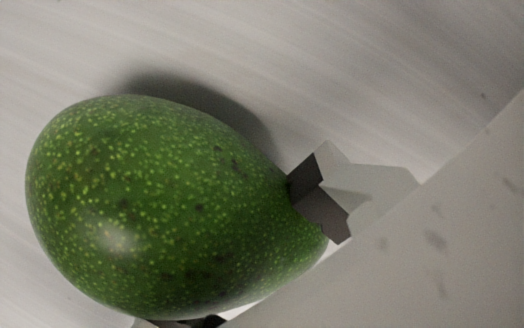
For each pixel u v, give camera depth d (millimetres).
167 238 63
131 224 60
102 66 108
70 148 62
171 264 64
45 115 113
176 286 66
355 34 104
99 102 71
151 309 69
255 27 104
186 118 76
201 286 68
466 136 113
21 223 126
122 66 108
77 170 60
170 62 108
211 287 70
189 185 66
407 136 114
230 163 74
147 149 65
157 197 63
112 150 63
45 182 61
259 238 75
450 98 109
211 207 67
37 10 101
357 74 108
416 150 115
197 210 66
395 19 102
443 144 114
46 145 64
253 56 107
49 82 109
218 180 70
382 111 111
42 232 63
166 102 79
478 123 112
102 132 64
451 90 108
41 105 111
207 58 107
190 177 67
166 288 65
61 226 60
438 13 100
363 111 112
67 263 63
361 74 108
